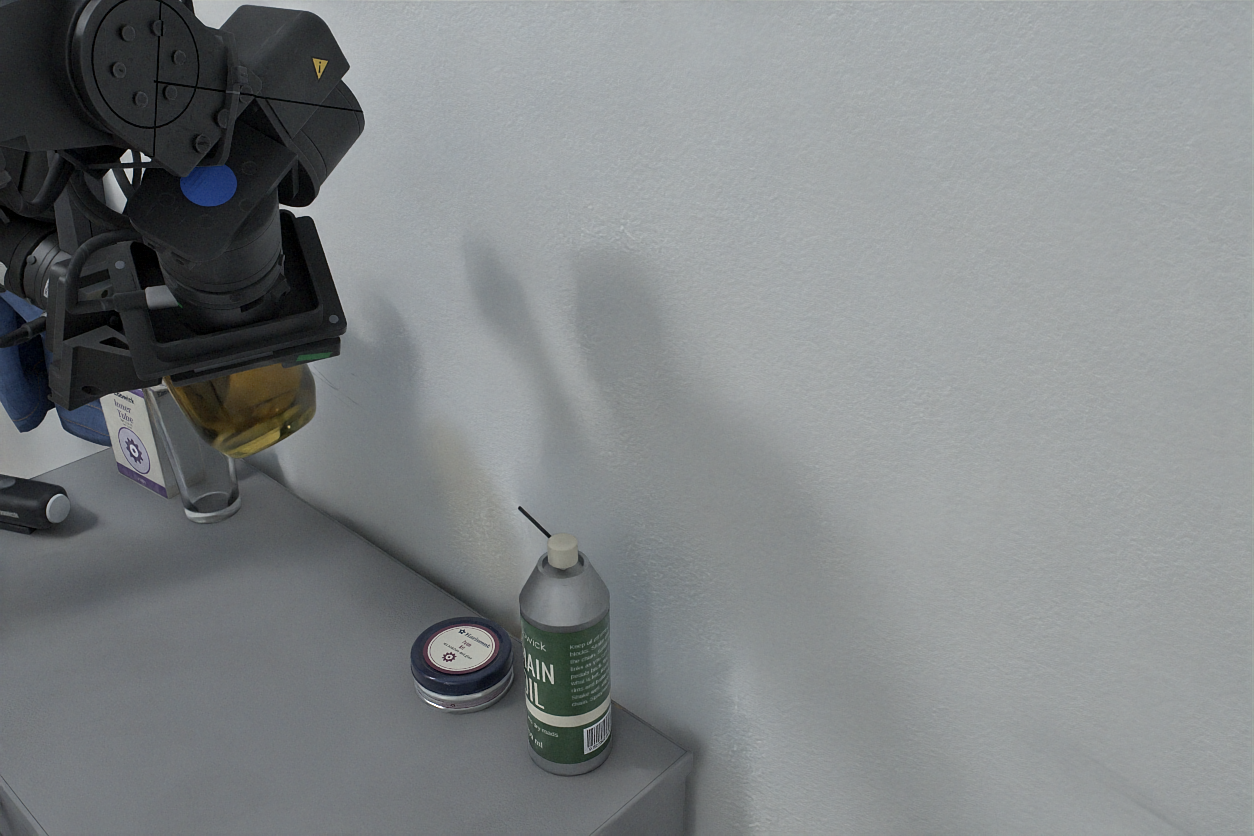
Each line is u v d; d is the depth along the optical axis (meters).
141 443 0.933
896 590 0.556
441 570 0.864
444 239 0.707
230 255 0.495
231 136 0.470
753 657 0.649
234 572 0.856
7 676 0.757
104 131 0.436
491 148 0.644
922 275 0.482
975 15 0.425
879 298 0.501
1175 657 0.466
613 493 0.683
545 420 0.703
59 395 0.661
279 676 0.755
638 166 0.571
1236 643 0.445
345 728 0.713
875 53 0.459
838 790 0.641
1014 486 0.489
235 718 0.721
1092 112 0.409
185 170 0.456
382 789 0.669
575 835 0.639
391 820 0.649
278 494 0.952
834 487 0.560
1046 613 0.501
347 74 0.714
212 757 0.692
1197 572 0.446
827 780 0.644
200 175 0.490
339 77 0.523
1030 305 0.453
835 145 0.488
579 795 0.664
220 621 0.806
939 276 0.476
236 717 0.722
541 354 0.682
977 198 0.452
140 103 0.428
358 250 0.780
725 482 0.612
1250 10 0.363
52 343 0.691
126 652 0.777
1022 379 0.467
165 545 0.888
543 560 0.634
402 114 0.690
